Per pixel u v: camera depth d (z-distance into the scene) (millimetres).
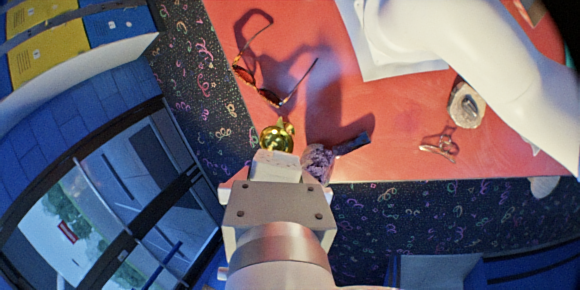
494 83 59
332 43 310
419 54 192
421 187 1113
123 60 1104
